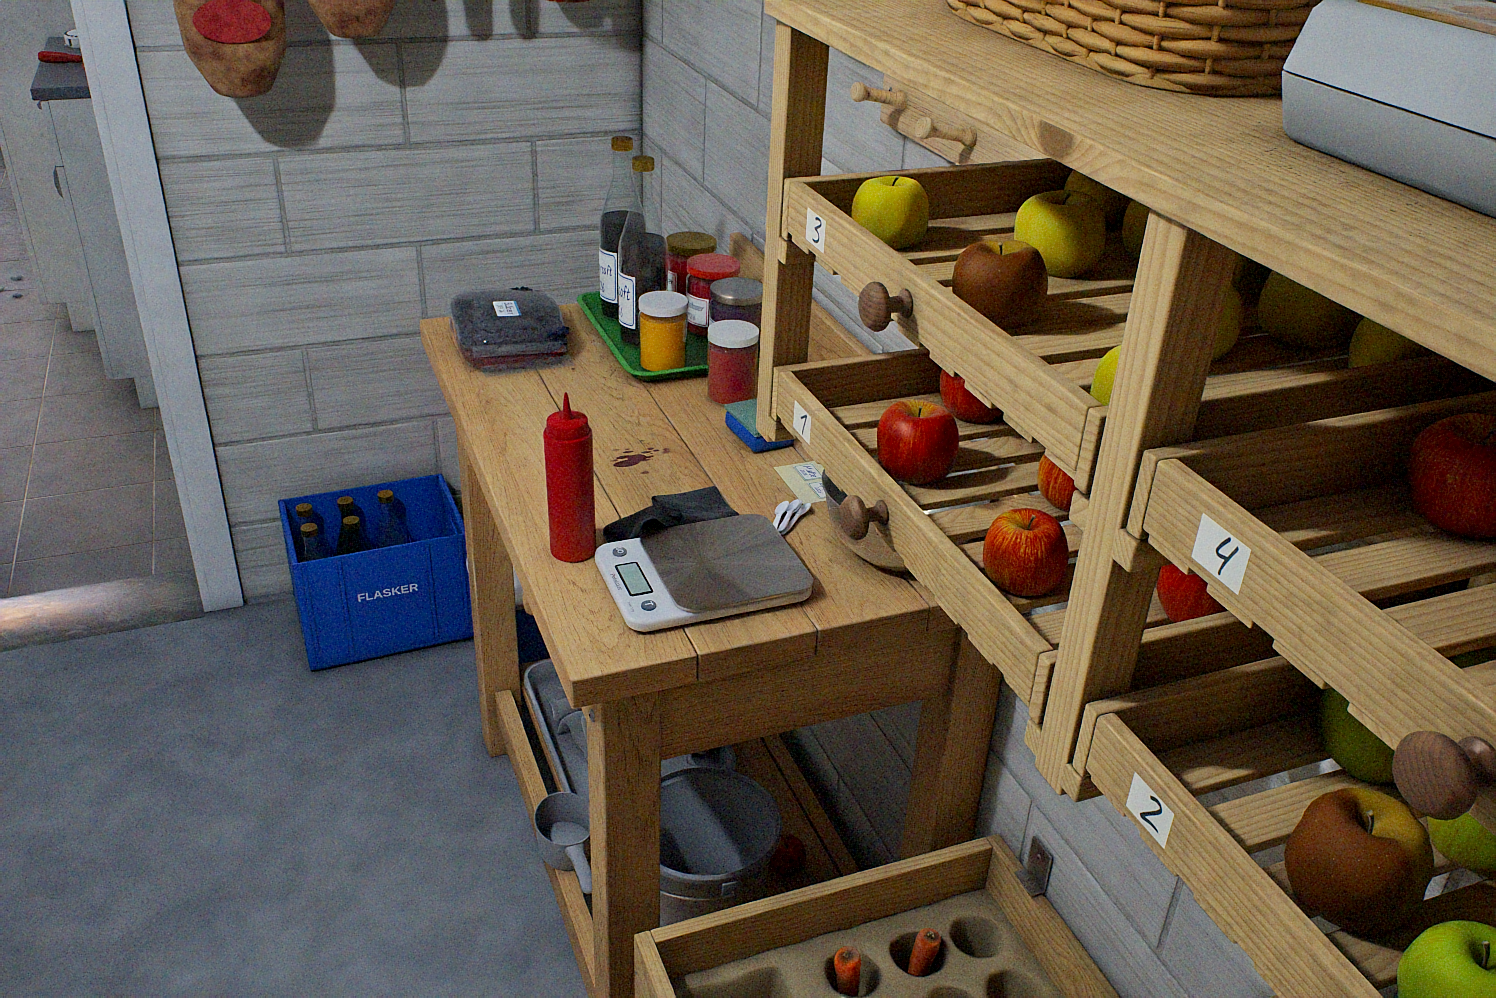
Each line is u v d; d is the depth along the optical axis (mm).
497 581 2276
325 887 2184
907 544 939
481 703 2455
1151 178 610
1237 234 562
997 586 921
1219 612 862
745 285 1951
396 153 2509
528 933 2118
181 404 2585
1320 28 628
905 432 1024
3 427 3522
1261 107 728
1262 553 593
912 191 1014
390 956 2068
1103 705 749
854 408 1163
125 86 2268
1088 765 758
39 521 3125
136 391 3740
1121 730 731
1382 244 528
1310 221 550
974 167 1097
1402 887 640
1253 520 606
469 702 2612
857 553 1491
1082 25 791
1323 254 519
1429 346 478
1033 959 1595
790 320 1123
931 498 1030
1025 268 875
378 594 2637
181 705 2568
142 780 2384
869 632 1435
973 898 1674
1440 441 674
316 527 2646
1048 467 1012
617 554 1476
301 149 2442
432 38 2431
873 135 1707
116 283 3455
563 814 2111
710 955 1552
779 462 1724
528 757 2249
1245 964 1249
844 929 1625
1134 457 672
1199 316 638
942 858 1634
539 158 2618
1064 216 966
